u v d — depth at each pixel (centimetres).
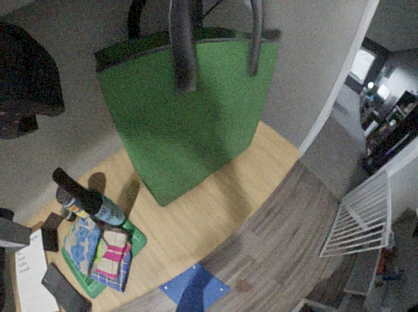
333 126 203.6
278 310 61.4
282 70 114.4
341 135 190.3
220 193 38.0
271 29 92.7
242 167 42.7
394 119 103.4
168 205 35.7
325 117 102.5
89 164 39.4
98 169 40.9
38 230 23.7
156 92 15.0
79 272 20.4
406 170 40.3
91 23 16.0
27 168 20.9
